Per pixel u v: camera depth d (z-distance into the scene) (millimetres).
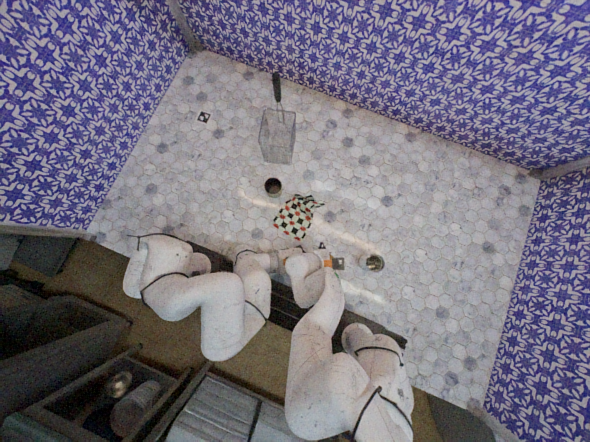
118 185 895
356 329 742
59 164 692
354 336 701
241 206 881
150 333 1597
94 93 706
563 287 684
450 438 1357
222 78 972
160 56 871
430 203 882
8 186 600
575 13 458
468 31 557
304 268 532
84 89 676
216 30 872
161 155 915
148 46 810
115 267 1672
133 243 858
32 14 520
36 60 556
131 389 1373
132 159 913
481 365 788
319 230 865
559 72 561
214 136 929
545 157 814
